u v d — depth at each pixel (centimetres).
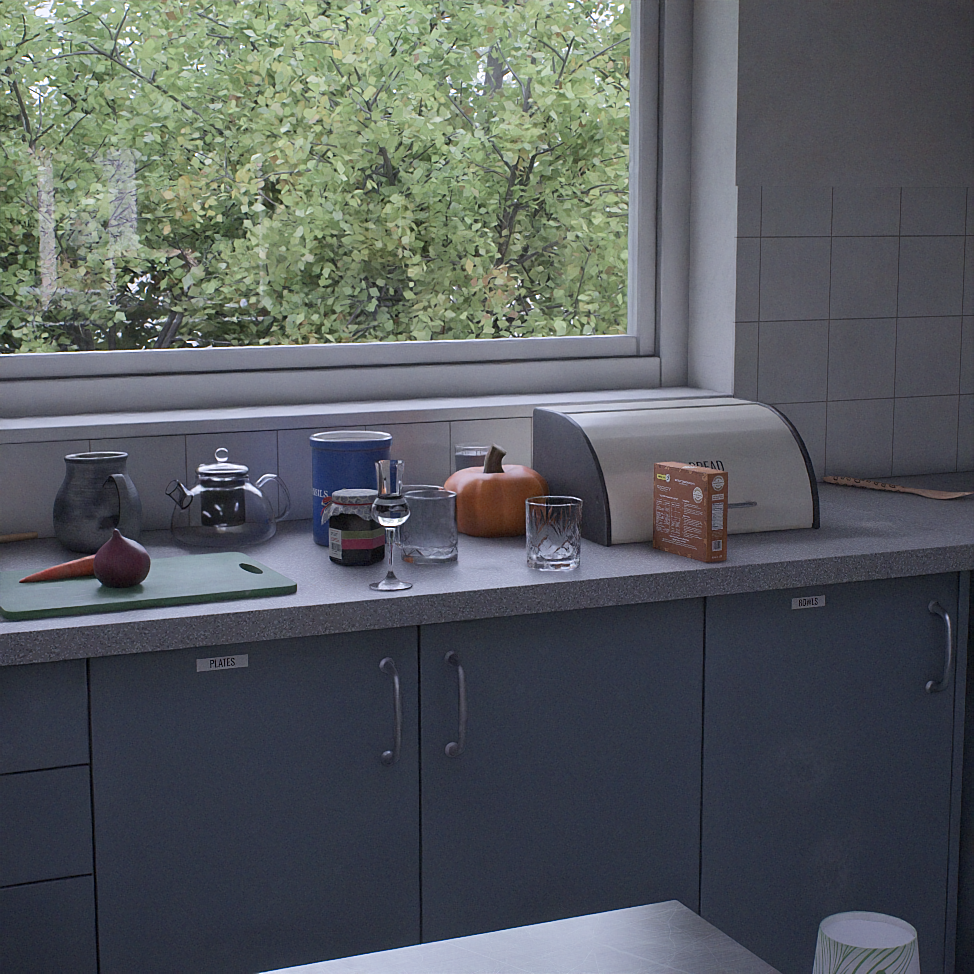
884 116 326.3
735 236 316.6
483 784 245.8
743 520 276.6
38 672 218.9
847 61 321.6
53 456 273.2
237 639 224.4
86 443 274.9
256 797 232.6
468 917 247.6
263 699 231.1
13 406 285.7
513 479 274.4
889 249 329.8
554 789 250.4
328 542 266.7
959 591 274.7
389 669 235.5
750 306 319.4
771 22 314.2
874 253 328.6
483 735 244.7
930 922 281.1
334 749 236.1
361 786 238.4
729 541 271.4
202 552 263.0
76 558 258.6
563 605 242.5
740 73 313.1
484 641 242.9
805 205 321.2
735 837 263.9
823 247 323.9
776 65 315.8
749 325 319.9
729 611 258.1
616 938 125.4
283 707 232.4
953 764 278.7
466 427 300.3
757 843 265.7
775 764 265.0
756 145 316.4
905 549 264.9
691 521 257.2
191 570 244.2
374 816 239.8
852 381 330.4
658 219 329.8
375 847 240.5
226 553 256.4
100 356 291.9
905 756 274.6
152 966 230.0
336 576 245.6
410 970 120.2
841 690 268.1
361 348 309.9
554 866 252.1
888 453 335.9
